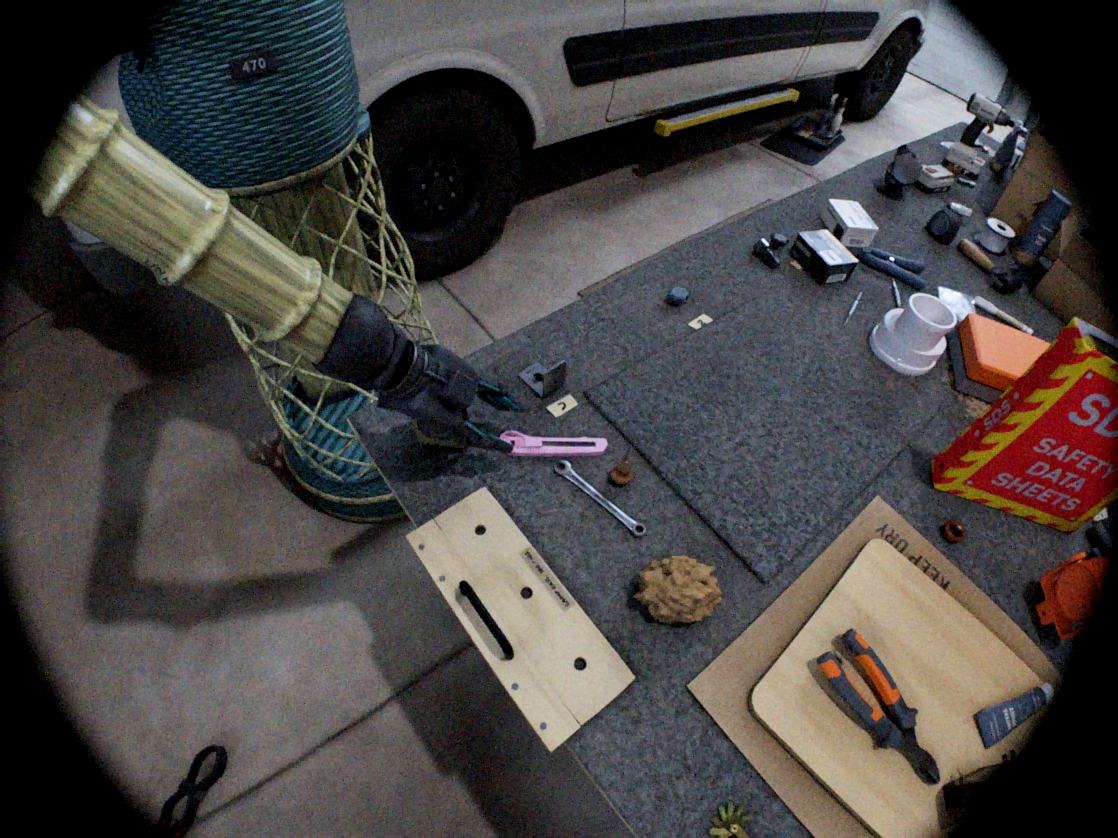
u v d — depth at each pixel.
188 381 1.788
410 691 1.221
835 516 0.665
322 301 0.419
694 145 3.063
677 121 2.357
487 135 1.822
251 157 0.694
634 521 0.652
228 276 0.352
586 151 2.940
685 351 0.841
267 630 1.287
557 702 0.519
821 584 0.609
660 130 2.345
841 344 0.868
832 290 0.968
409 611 1.341
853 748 0.486
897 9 2.739
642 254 2.334
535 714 0.511
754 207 2.631
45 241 2.364
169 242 0.313
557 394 0.782
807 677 0.531
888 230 1.122
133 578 1.340
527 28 1.594
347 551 1.433
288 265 0.389
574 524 0.652
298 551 1.425
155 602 1.305
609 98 2.038
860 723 0.501
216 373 1.816
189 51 0.549
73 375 1.789
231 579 1.363
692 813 0.465
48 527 1.406
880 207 1.187
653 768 0.490
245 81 0.608
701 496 0.678
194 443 1.628
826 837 0.444
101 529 1.421
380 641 1.290
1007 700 0.505
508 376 0.801
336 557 1.421
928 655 0.543
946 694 0.515
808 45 2.512
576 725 0.506
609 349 0.845
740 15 2.087
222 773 1.057
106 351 1.869
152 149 0.296
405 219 1.935
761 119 3.402
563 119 1.989
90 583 1.316
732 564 0.627
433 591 1.376
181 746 1.094
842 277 0.974
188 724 1.128
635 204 2.597
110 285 1.408
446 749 1.146
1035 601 0.595
